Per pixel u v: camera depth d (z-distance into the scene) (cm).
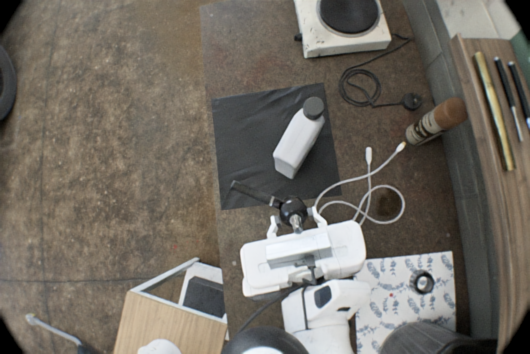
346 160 74.2
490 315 56.5
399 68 77.0
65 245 170.4
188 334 83.0
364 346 66.3
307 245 34.6
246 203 74.6
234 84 80.3
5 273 171.3
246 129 77.8
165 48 185.9
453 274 67.0
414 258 68.6
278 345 22.8
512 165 34.6
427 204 70.7
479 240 61.2
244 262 41.7
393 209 71.2
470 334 64.7
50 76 192.1
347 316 33.7
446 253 68.0
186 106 177.7
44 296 166.3
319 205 73.0
